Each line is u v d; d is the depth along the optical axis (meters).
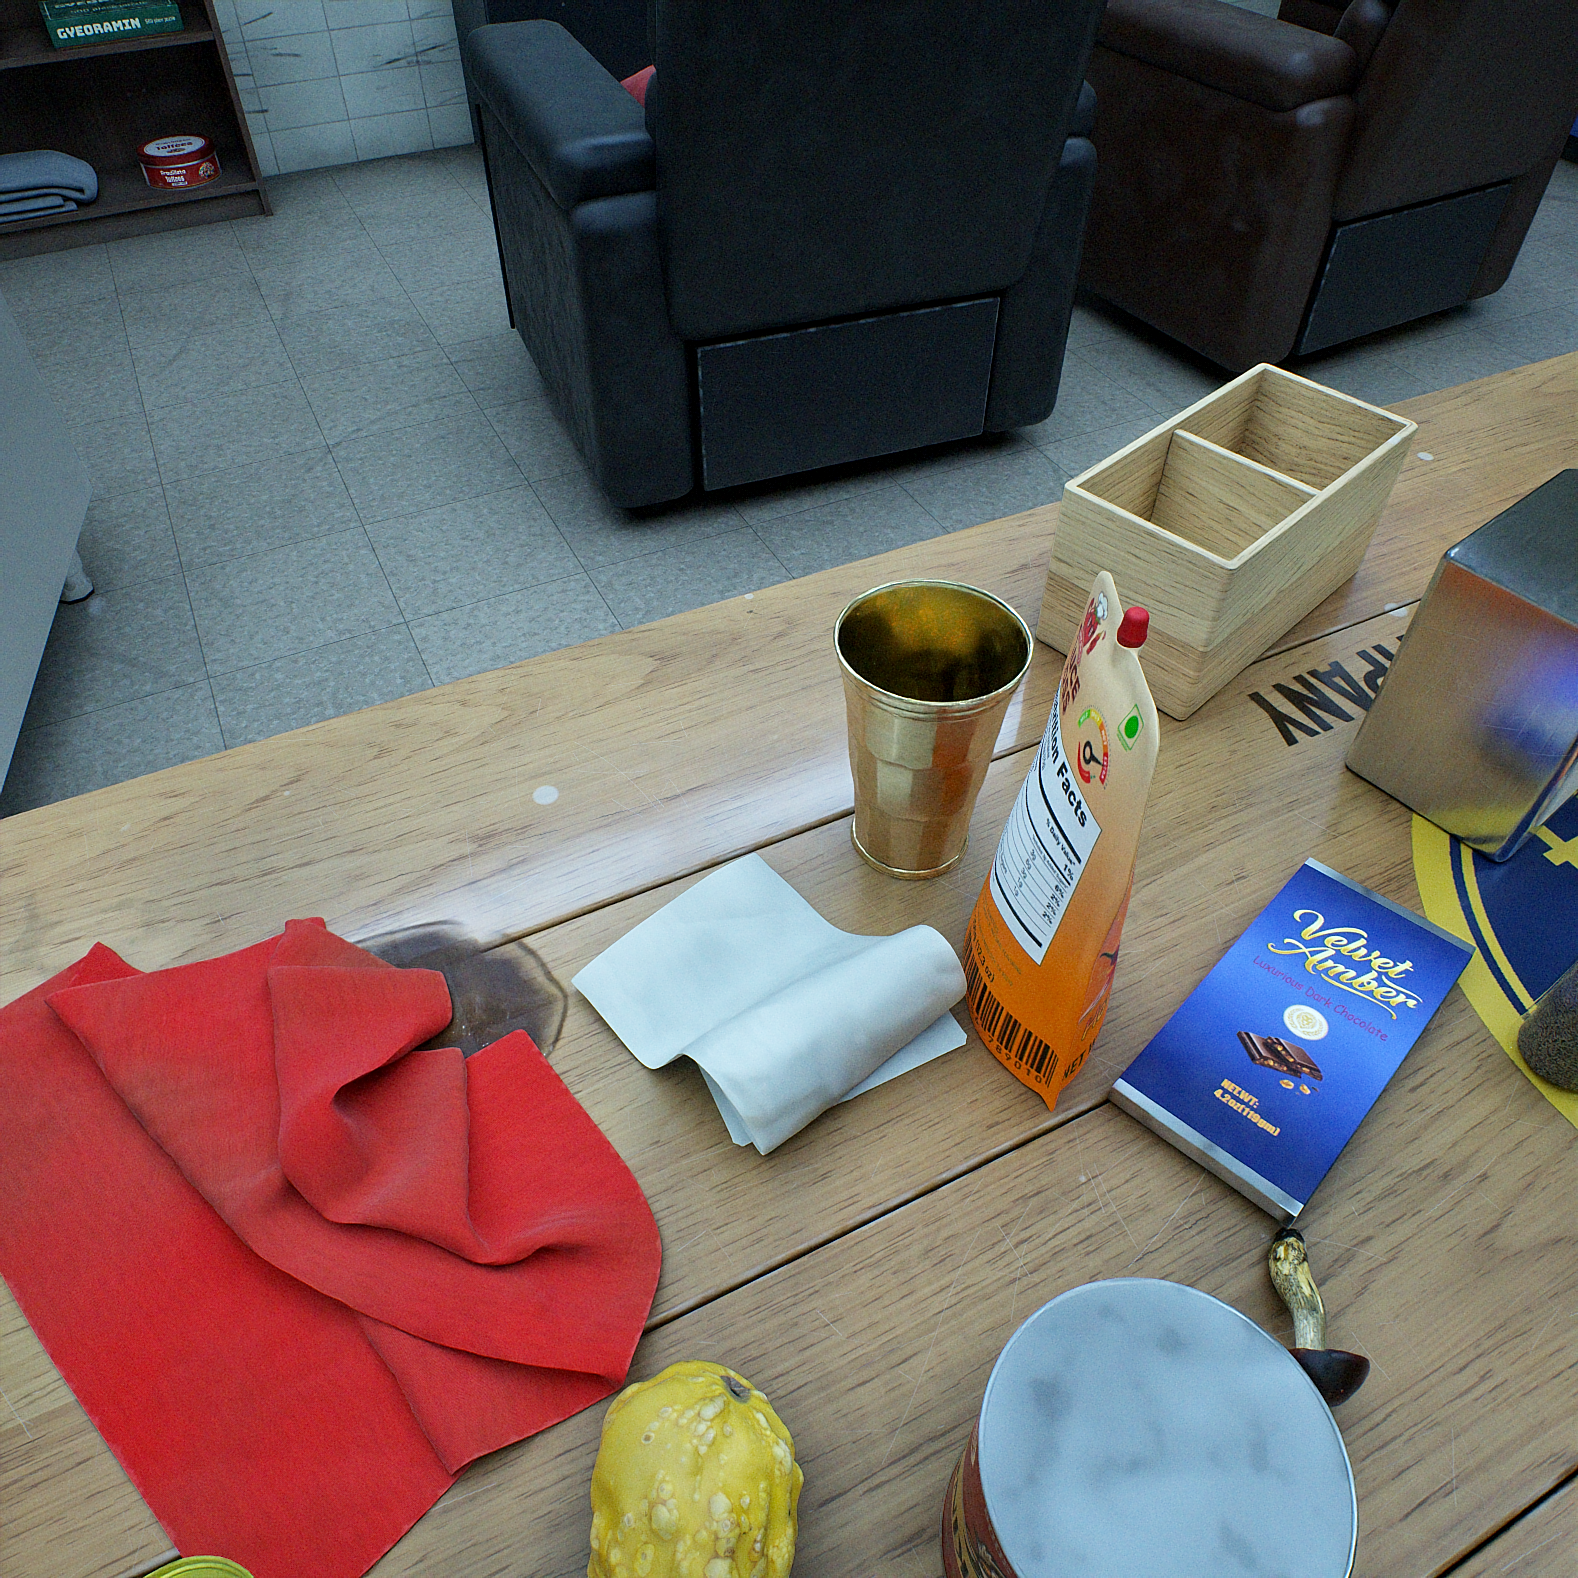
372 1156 0.443
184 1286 0.418
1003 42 1.571
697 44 1.431
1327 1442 0.297
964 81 1.600
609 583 1.966
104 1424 0.386
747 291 1.766
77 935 0.525
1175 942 0.529
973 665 0.525
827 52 1.495
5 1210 0.436
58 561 1.707
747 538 2.059
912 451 2.264
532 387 2.425
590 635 1.872
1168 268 2.400
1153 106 2.279
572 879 0.551
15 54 2.631
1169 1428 0.299
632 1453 0.327
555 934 0.529
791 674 0.652
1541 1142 0.462
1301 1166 0.440
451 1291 0.408
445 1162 0.431
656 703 0.635
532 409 2.363
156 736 1.705
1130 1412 0.302
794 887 0.549
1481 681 0.522
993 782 0.597
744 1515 0.323
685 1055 0.487
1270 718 0.632
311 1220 0.427
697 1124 0.466
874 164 1.660
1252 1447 0.296
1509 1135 0.465
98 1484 0.374
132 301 2.705
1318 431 0.693
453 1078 0.467
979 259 1.878
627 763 0.604
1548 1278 0.425
